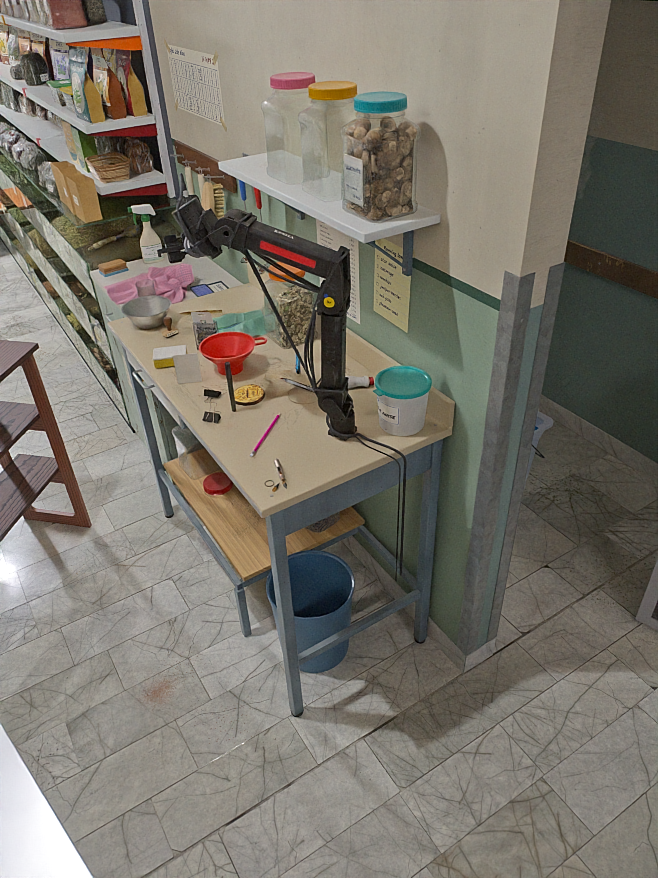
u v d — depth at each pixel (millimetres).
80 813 1784
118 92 2522
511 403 1491
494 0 1129
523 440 1595
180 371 1842
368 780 1827
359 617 2263
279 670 2111
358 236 1365
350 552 2503
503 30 1134
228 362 1662
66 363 3718
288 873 1652
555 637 2171
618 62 2275
